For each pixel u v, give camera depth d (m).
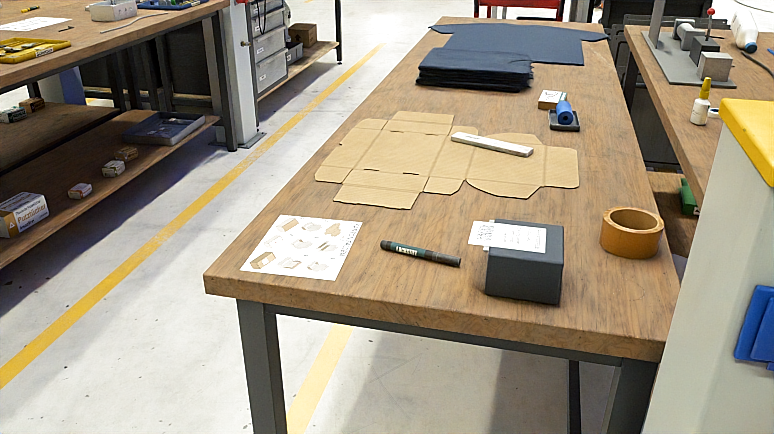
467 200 1.268
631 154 1.488
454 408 1.996
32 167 3.127
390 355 2.222
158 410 1.986
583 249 1.097
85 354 2.223
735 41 2.597
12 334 2.321
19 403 2.009
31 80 2.295
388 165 1.419
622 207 1.129
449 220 1.191
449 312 0.941
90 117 3.808
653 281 1.008
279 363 1.181
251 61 4.038
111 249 2.869
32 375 2.126
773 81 2.058
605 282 1.005
